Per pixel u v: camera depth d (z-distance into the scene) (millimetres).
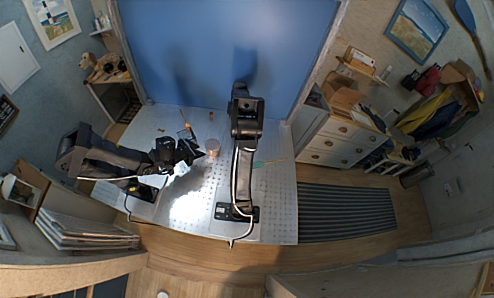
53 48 523
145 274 815
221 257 1003
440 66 441
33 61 389
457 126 582
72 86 880
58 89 726
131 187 433
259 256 1029
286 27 443
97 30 876
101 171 314
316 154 1341
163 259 922
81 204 662
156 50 575
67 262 244
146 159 415
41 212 309
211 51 579
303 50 509
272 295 724
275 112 848
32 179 384
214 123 830
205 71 674
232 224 522
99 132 1417
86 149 223
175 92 808
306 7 357
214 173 663
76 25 632
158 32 496
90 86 1096
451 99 559
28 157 504
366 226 1174
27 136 486
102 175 321
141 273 812
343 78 938
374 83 865
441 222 847
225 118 861
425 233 994
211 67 652
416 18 320
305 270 952
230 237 492
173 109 870
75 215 594
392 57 656
